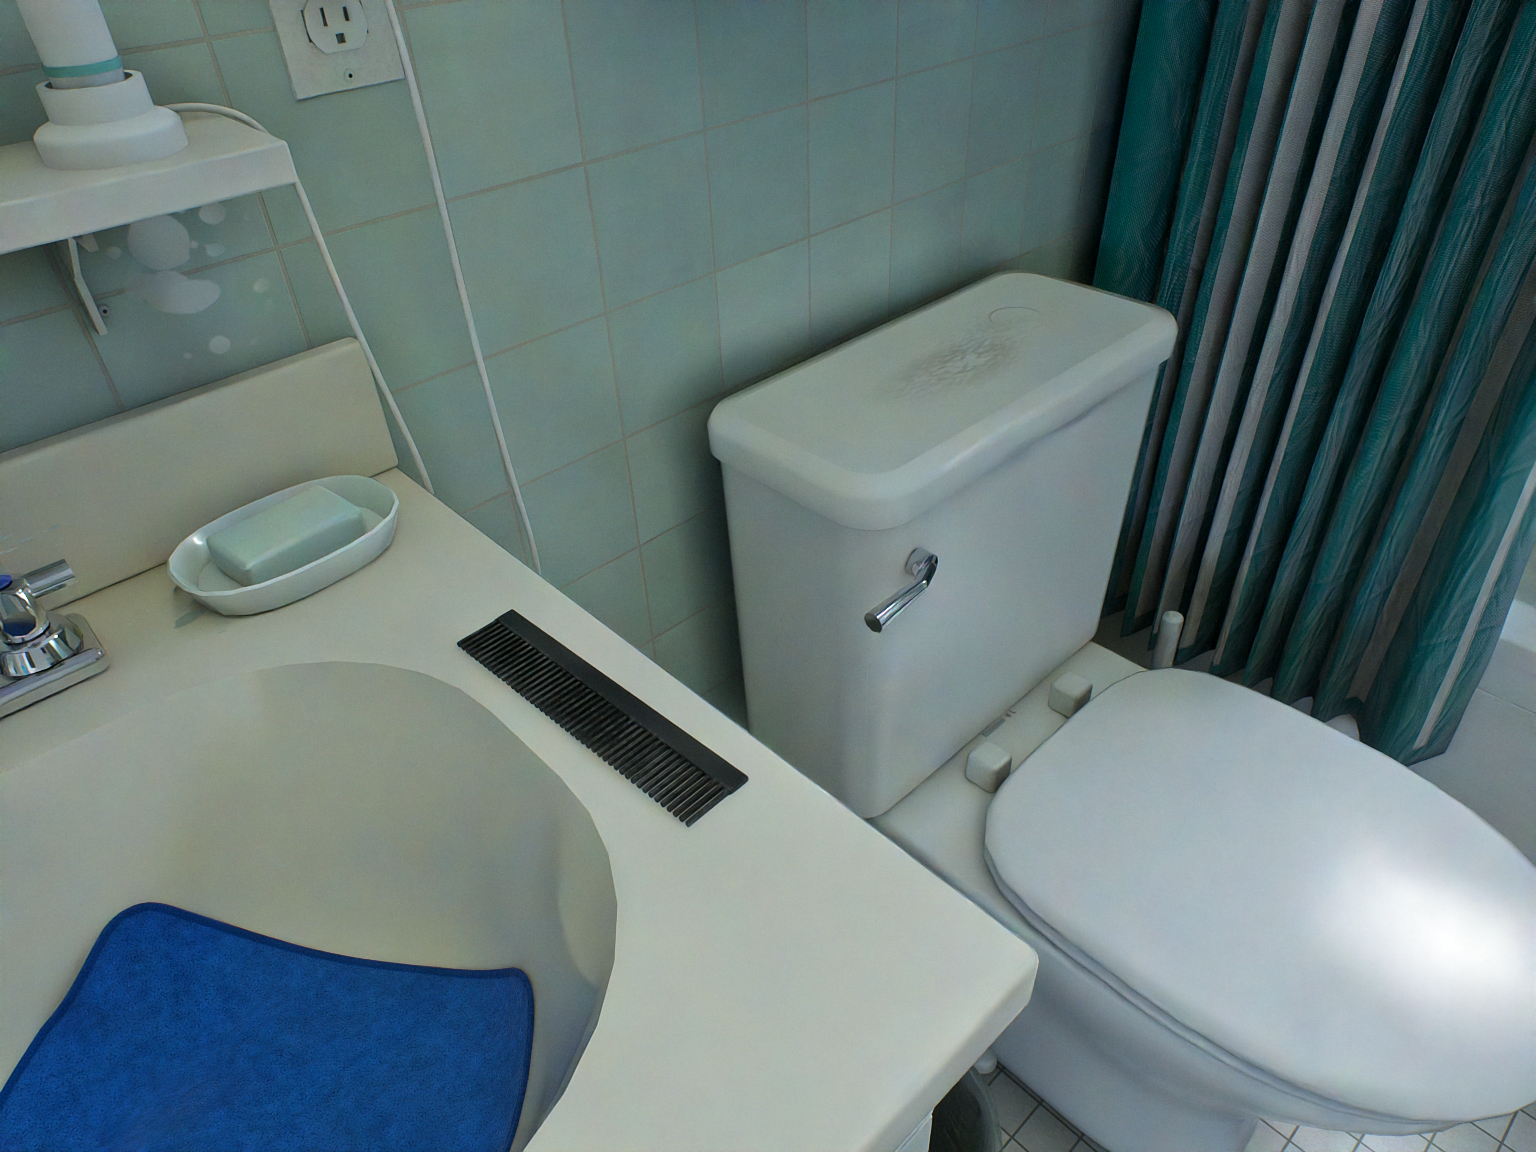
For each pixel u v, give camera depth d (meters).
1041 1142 1.106
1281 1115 0.799
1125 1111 1.035
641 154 0.731
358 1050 0.520
